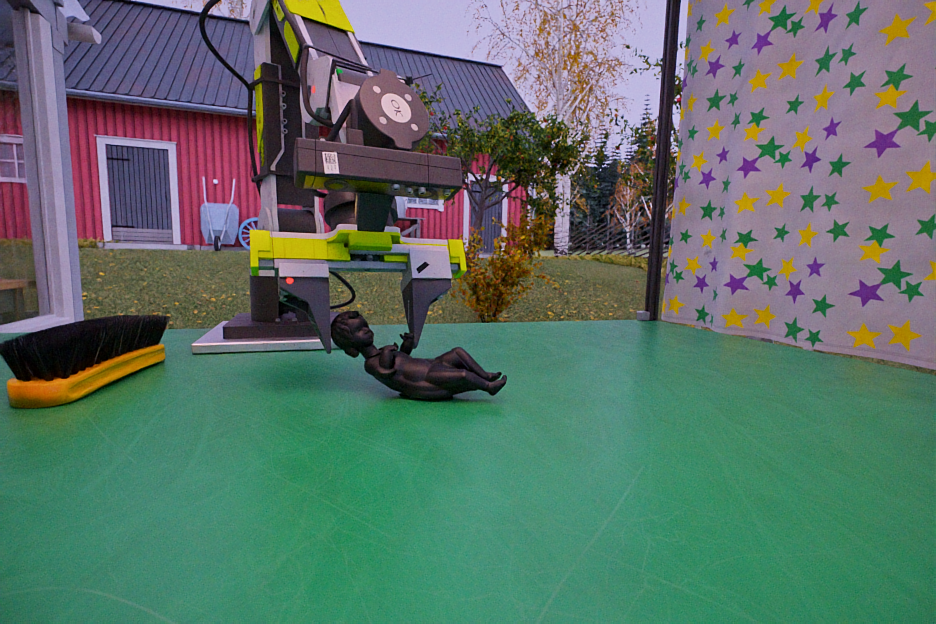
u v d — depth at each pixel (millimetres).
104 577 172
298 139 333
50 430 308
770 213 773
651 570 185
